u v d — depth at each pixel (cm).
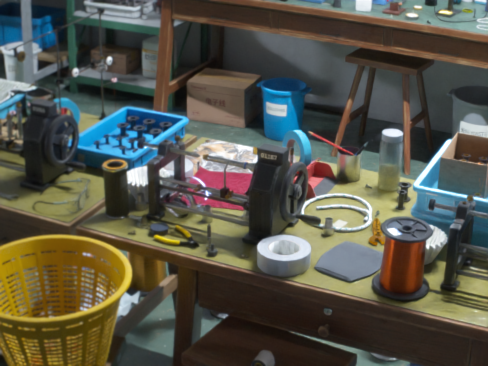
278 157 244.3
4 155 290.6
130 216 257.7
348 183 286.6
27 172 270.7
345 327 237.0
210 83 514.1
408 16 439.7
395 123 536.7
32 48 525.6
